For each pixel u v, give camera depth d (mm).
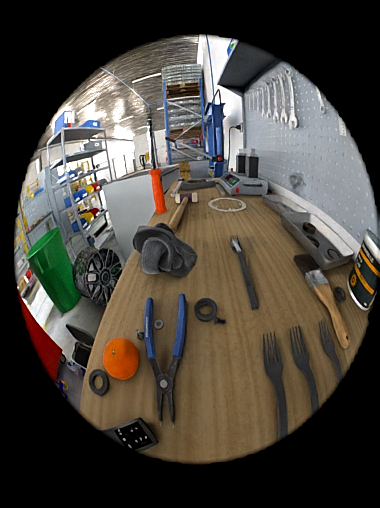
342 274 217
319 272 219
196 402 113
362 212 175
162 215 545
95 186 1921
